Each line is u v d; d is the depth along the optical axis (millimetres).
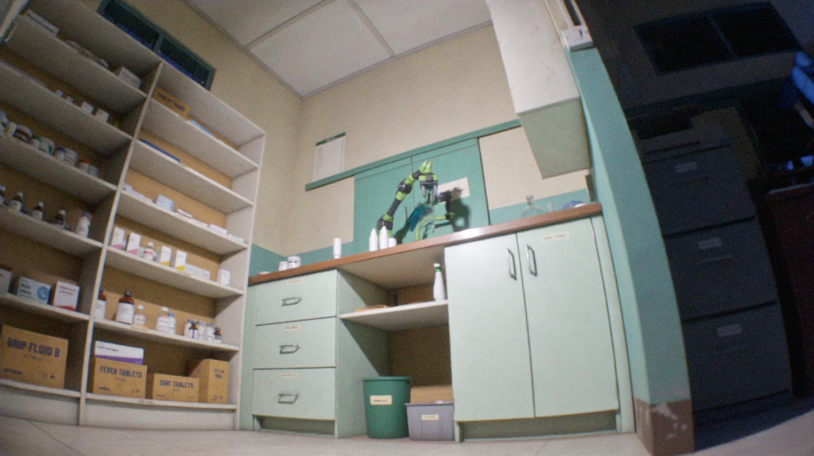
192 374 2044
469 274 1735
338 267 2110
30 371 1173
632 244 927
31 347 1201
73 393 1294
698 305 1157
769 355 973
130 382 1578
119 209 1839
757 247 1091
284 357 2087
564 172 1599
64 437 944
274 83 3326
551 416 1404
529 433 1464
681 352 793
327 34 2958
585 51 1150
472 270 1734
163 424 1660
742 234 1132
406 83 3055
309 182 3221
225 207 2505
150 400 1611
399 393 1880
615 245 1214
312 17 2789
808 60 948
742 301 1077
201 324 2181
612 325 1383
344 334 2041
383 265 2092
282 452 1288
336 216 2960
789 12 1632
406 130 2896
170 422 1697
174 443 1257
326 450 1386
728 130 1751
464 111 2699
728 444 679
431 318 2085
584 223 1552
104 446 953
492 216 2363
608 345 1367
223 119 2512
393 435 1809
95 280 1503
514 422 1507
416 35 2995
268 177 3075
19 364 1138
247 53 3031
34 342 1217
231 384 2122
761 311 1030
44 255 1494
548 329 1499
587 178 1814
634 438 1090
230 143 2749
